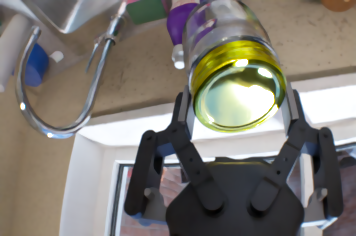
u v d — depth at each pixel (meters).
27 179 0.619
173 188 2.016
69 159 0.523
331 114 0.331
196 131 0.452
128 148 0.606
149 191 0.122
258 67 0.126
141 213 0.118
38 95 0.870
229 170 0.120
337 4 0.257
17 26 0.486
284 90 0.138
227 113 0.156
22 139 0.758
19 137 0.743
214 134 0.456
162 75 0.481
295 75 0.330
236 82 0.135
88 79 0.645
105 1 0.544
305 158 0.377
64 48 0.659
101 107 0.542
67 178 0.499
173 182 2.031
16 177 0.687
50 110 0.713
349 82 0.253
